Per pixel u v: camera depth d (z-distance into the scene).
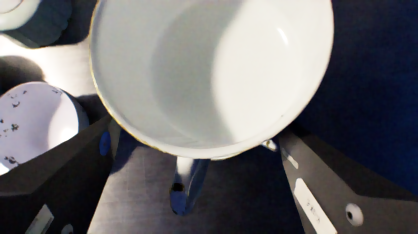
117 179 0.326
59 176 0.081
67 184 0.086
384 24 0.333
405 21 0.332
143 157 0.328
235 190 0.319
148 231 0.318
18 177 0.076
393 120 0.320
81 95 0.340
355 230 0.076
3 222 0.063
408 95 0.322
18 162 0.302
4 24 0.298
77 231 0.094
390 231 0.064
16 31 0.306
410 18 0.332
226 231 0.314
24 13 0.298
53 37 0.342
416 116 0.319
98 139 0.103
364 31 0.333
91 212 0.103
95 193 0.105
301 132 0.110
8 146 0.306
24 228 0.069
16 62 0.349
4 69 0.348
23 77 0.346
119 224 0.320
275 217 0.313
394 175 0.313
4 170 0.334
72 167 0.088
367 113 0.322
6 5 0.298
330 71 0.329
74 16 0.352
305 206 0.103
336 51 0.332
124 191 0.324
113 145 0.117
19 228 0.068
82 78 0.342
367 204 0.071
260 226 0.313
